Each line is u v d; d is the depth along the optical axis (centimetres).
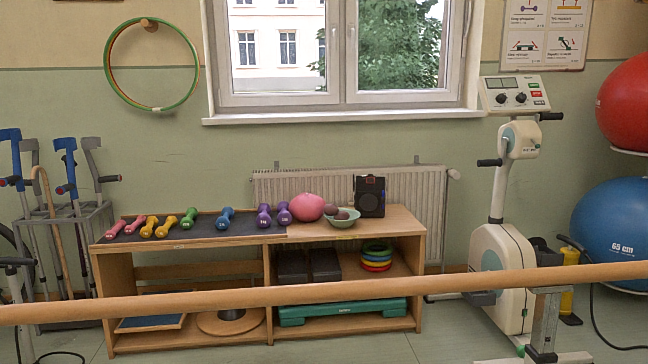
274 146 234.9
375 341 206.7
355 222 208.0
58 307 84.3
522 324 192.0
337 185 231.7
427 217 242.7
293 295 88.7
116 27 210.7
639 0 213.4
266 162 236.7
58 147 196.5
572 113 249.7
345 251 243.1
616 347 197.6
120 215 235.2
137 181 231.4
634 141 207.0
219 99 240.4
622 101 204.2
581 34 237.3
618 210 214.1
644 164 263.8
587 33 237.5
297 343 206.1
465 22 246.5
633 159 262.0
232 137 231.0
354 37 235.2
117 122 222.4
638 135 203.4
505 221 263.1
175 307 86.2
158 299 86.4
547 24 233.7
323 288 89.8
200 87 222.5
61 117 218.6
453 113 236.8
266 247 191.0
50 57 210.9
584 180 261.9
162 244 184.8
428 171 235.7
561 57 239.4
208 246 186.9
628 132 206.1
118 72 216.2
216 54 237.0
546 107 187.5
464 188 254.3
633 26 240.2
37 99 215.2
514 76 193.0
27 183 214.1
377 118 232.6
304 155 238.1
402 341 206.3
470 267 226.2
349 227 201.6
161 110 215.2
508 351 197.9
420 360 192.8
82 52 211.9
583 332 211.0
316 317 217.6
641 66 201.3
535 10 231.0
